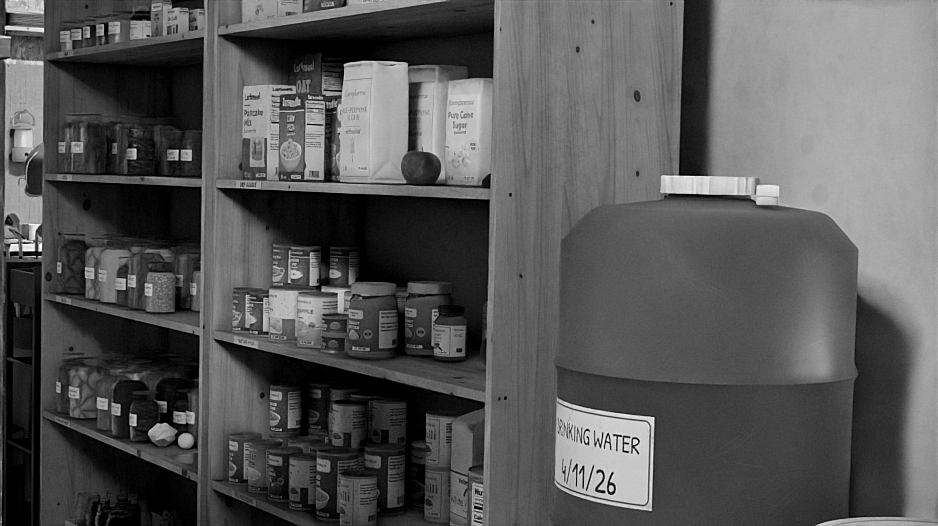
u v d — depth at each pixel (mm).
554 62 2858
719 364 2418
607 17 2913
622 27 2932
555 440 2907
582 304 2537
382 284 3315
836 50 2888
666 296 2430
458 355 3291
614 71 2928
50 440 4909
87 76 4904
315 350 3448
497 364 2832
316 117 3531
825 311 2470
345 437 3566
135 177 4236
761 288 2417
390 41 3860
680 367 2429
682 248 2421
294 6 3654
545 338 2882
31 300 4993
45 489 4910
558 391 2636
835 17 2889
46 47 4833
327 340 3404
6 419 5198
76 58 4719
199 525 3903
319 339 3489
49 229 4870
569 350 2577
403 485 3515
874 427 2756
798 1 2962
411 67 3414
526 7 2820
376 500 3356
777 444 2439
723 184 2561
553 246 2880
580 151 2899
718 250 2410
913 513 2682
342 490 3340
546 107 2855
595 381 2509
